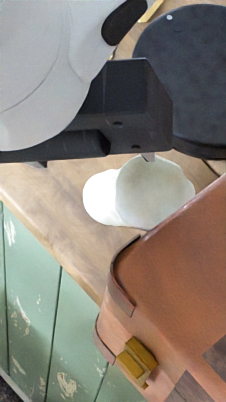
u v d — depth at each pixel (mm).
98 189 724
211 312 607
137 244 613
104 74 527
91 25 468
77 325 955
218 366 595
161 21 814
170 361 618
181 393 639
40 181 775
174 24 814
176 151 809
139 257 609
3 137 480
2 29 404
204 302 608
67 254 760
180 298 606
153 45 805
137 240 617
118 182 659
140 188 668
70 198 776
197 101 795
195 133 784
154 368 633
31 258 918
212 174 809
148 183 670
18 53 430
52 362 1169
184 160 808
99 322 699
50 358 1168
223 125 792
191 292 609
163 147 571
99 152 548
